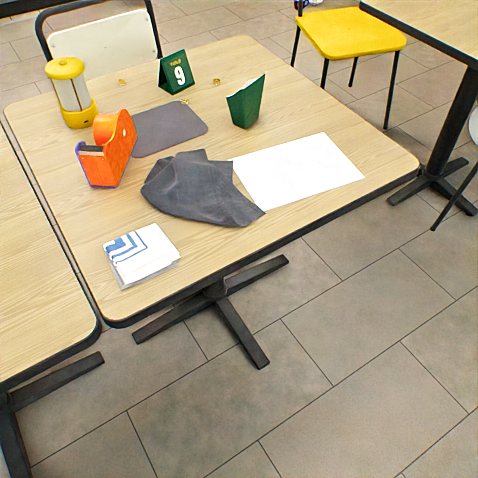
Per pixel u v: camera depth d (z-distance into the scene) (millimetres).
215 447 1296
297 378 1430
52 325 717
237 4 3277
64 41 1338
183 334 1532
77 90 995
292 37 2941
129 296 752
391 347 1500
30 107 1115
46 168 965
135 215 874
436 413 1358
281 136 1037
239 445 1299
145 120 1073
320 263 1730
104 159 864
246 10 3211
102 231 847
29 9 3185
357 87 2546
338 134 1042
